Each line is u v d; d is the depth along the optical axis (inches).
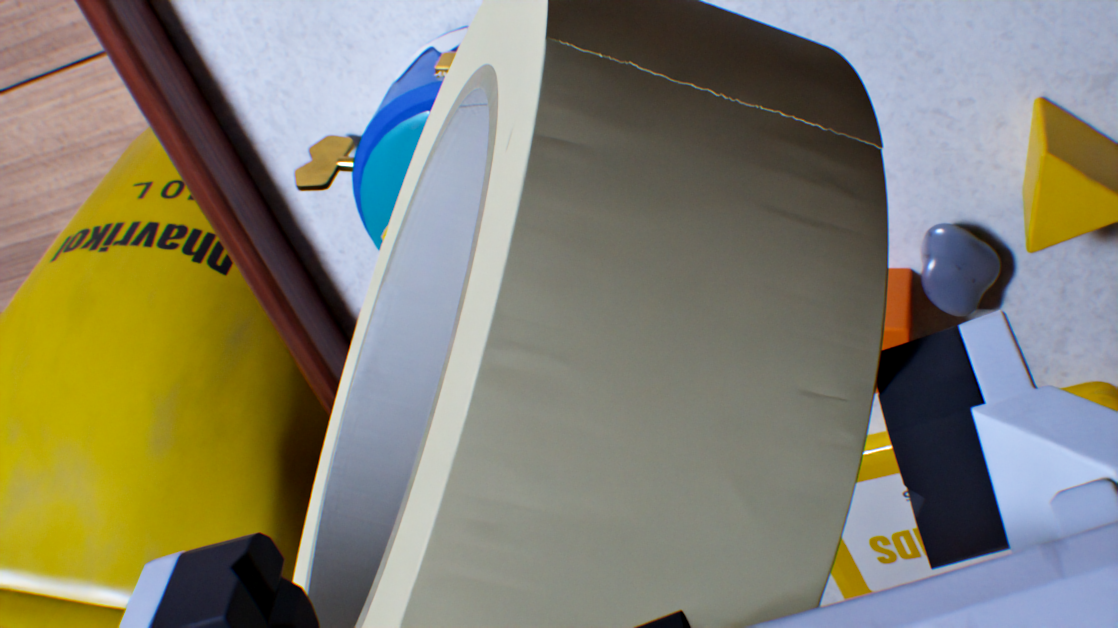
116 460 25.99
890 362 5.89
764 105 6.16
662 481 5.44
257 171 24.73
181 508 25.78
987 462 5.53
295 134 24.12
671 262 5.58
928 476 5.60
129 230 28.27
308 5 22.60
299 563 8.92
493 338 5.30
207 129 23.72
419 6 22.27
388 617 5.55
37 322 27.34
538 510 5.34
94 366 26.71
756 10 21.31
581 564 5.40
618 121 5.78
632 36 6.15
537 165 5.54
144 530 25.54
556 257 5.43
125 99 33.21
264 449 26.57
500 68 6.81
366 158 21.70
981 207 22.58
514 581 5.36
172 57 23.19
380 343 8.88
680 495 5.46
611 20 6.19
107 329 26.99
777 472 5.55
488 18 7.74
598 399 5.39
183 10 23.05
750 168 5.90
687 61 6.17
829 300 5.76
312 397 27.88
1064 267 22.94
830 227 5.90
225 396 26.76
